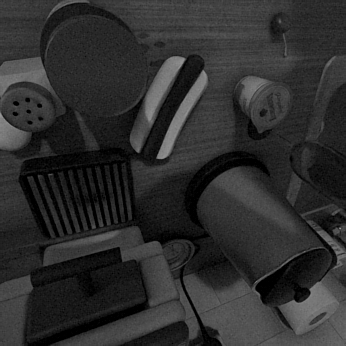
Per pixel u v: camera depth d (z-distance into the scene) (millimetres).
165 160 416
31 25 258
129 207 382
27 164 308
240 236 369
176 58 296
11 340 174
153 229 495
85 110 184
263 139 480
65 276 171
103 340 179
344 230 710
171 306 202
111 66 174
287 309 496
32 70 231
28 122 235
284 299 363
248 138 463
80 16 158
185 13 309
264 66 393
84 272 176
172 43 322
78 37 159
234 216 387
